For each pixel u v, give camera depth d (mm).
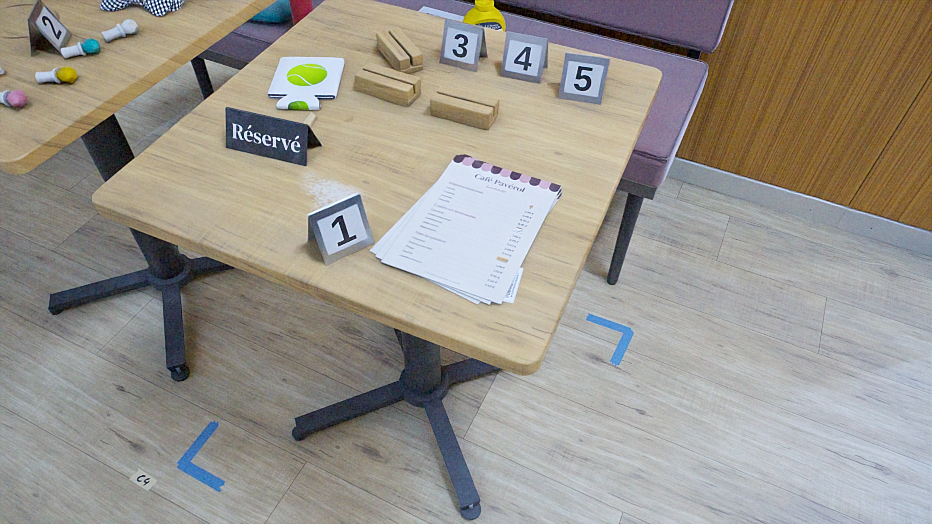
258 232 785
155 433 1407
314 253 764
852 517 1306
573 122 935
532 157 883
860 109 1597
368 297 722
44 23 1016
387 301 718
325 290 730
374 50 1054
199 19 1112
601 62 936
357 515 1297
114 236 1787
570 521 1294
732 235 1817
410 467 1363
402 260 752
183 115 2148
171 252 1570
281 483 1338
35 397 1460
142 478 1340
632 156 1347
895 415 1456
